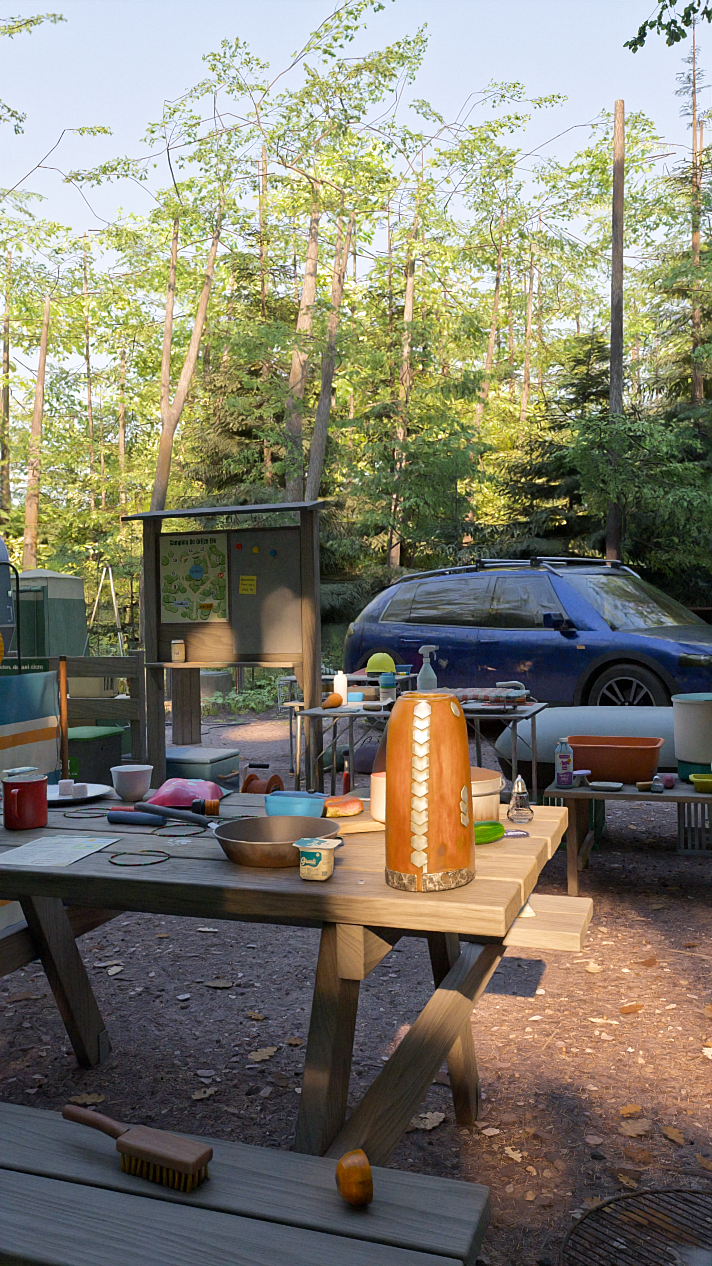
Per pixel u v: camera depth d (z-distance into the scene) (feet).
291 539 15.569
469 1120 7.047
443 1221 3.541
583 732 15.141
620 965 10.206
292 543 15.564
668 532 42.016
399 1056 5.178
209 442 64.130
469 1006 6.402
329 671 24.362
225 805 6.634
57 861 5.098
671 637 24.492
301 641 15.533
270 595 15.699
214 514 15.409
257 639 15.782
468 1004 6.375
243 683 45.735
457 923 4.218
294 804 5.745
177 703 29.512
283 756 26.530
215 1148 4.063
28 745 10.021
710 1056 8.070
